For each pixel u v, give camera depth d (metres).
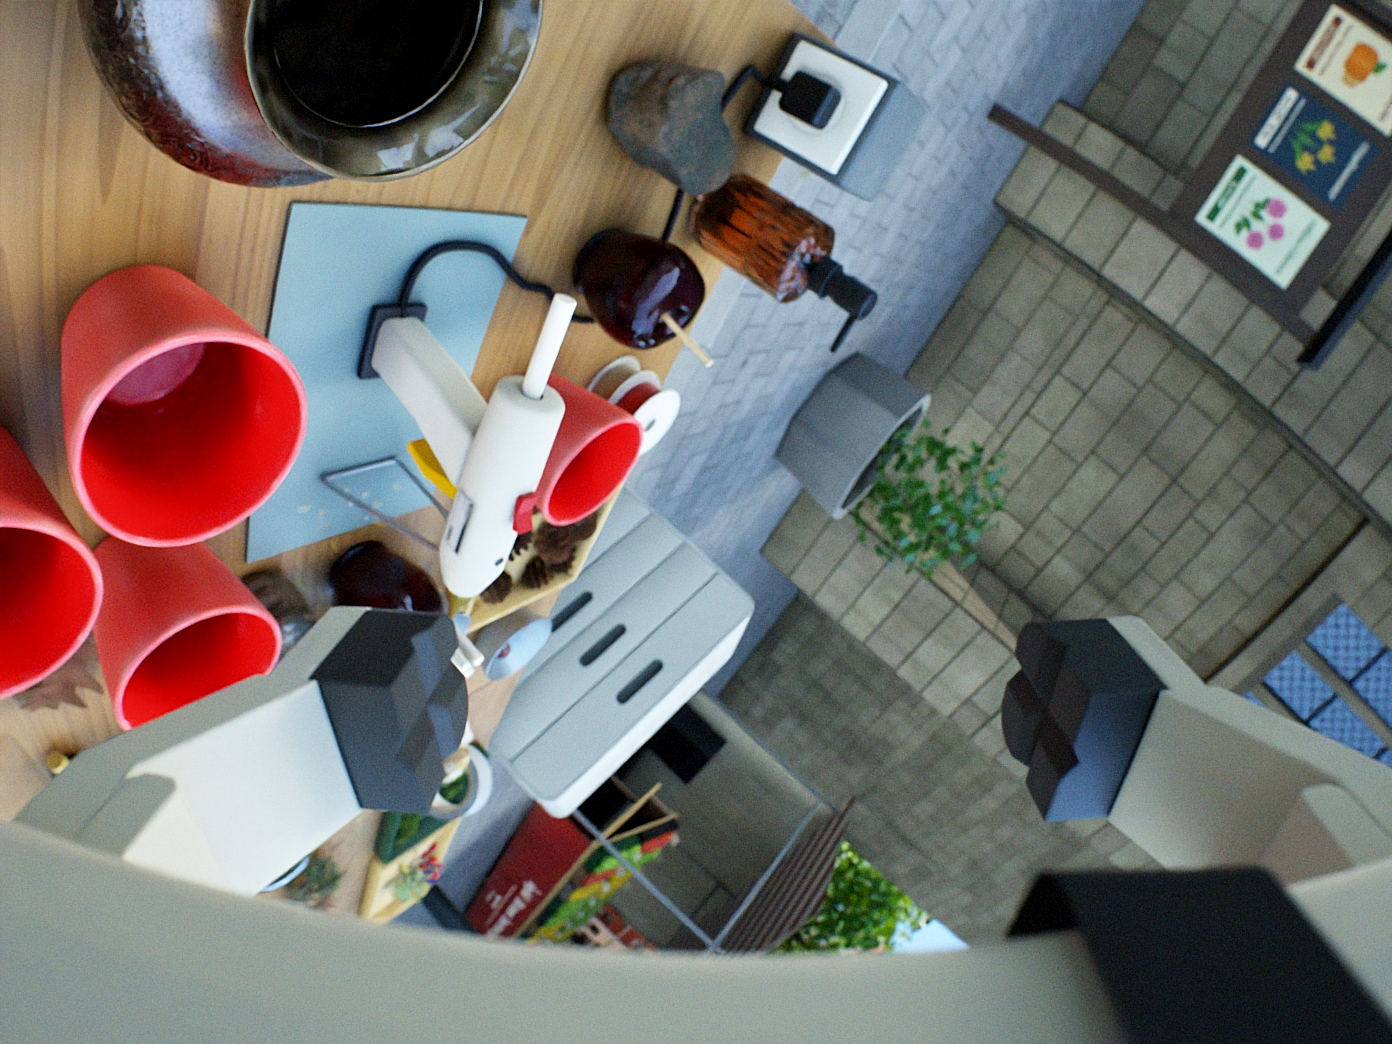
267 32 0.123
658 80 0.379
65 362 0.211
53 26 0.154
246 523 0.404
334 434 0.418
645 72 0.385
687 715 7.670
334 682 0.061
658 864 9.201
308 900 0.888
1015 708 0.076
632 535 2.041
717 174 0.467
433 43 0.231
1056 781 0.064
